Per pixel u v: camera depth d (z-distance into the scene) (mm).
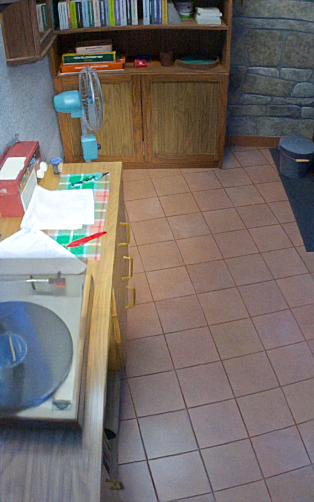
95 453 895
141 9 2348
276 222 2549
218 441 1653
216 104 2546
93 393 1004
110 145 2776
